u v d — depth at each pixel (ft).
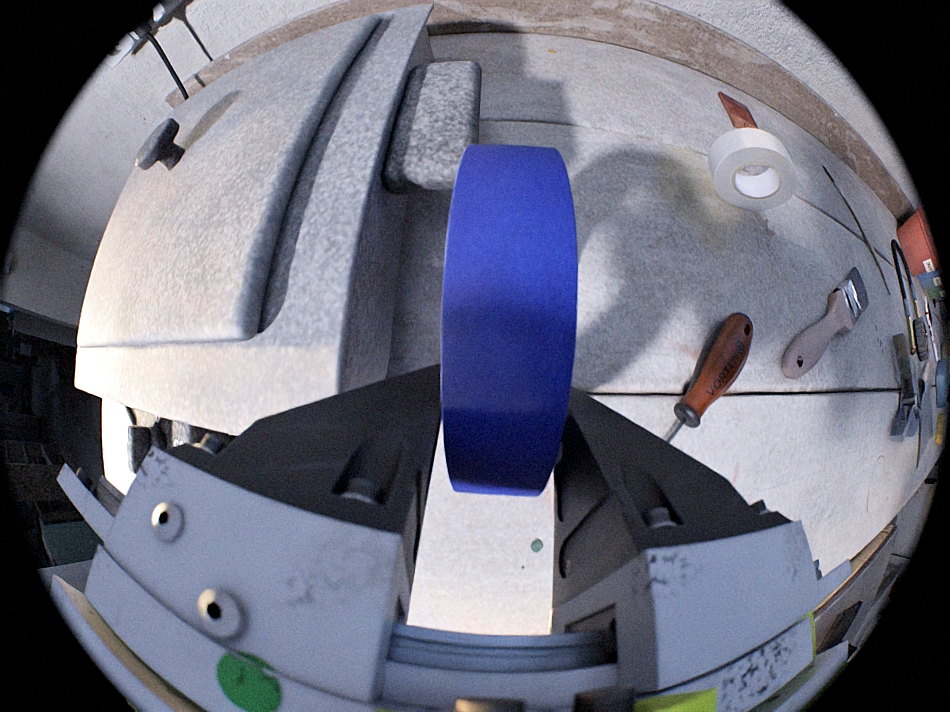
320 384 0.322
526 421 0.211
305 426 0.175
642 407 0.540
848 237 0.521
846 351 0.489
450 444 0.228
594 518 0.177
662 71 0.653
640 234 0.581
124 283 0.345
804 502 0.461
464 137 0.387
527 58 0.682
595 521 0.174
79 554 1.339
